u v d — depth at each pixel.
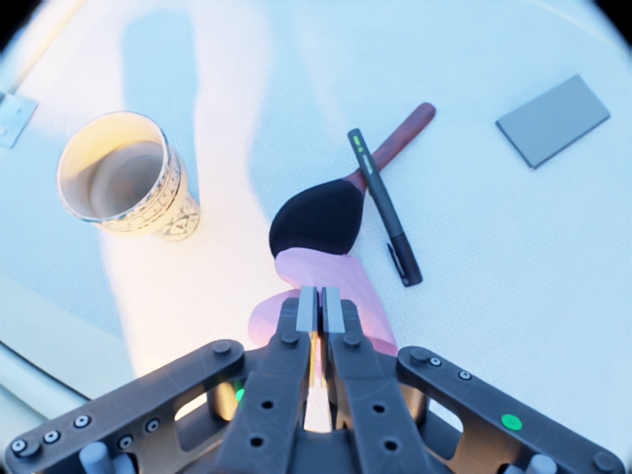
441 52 0.345
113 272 0.292
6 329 0.280
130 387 0.072
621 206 0.311
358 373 0.082
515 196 0.311
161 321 0.283
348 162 0.316
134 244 0.297
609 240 0.303
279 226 0.277
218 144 0.319
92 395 0.272
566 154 0.321
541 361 0.279
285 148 0.318
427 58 0.343
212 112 0.326
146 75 0.336
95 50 0.345
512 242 0.301
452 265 0.296
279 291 0.290
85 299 0.286
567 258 0.298
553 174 0.316
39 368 0.283
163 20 0.353
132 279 0.291
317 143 0.320
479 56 0.345
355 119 0.325
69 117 0.326
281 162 0.315
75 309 0.284
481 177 0.314
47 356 0.276
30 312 0.284
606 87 0.343
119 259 0.294
